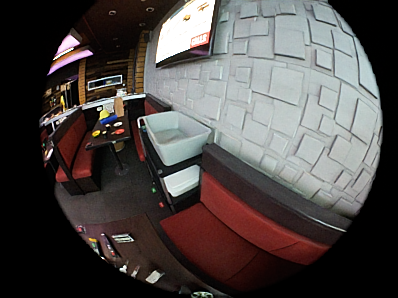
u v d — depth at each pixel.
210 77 0.800
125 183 1.177
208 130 0.742
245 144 0.693
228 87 0.700
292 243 0.183
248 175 0.439
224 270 0.223
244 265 0.249
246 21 0.441
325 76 0.257
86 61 1.689
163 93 1.629
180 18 0.761
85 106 1.195
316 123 0.344
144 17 1.177
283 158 0.514
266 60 0.464
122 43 2.237
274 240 0.268
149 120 0.867
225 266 0.261
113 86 3.344
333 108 0.255
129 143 2.101
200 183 0.724
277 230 0.274
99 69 2.461
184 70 1.034
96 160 1.107
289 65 0.387
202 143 0.726
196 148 0.709
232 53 0.612
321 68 0.260
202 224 0.625
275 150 0.530
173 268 0.141
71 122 0.682
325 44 0.180
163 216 0.923
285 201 0.292
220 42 0.628
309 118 0.370
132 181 1.262
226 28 0.564
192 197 1.146
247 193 0.426
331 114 0.273
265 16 0.340
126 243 0.179
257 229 0.352
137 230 0.296
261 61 0.486
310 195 0.359
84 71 1.813
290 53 0.345
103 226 0.182
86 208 0.396
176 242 0.436
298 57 0.324
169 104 1.468
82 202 0.413
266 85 0.508
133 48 3.191
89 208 0.440
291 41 0.312
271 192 0.345
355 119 0.151
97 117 1.529
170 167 0.607
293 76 0.377
